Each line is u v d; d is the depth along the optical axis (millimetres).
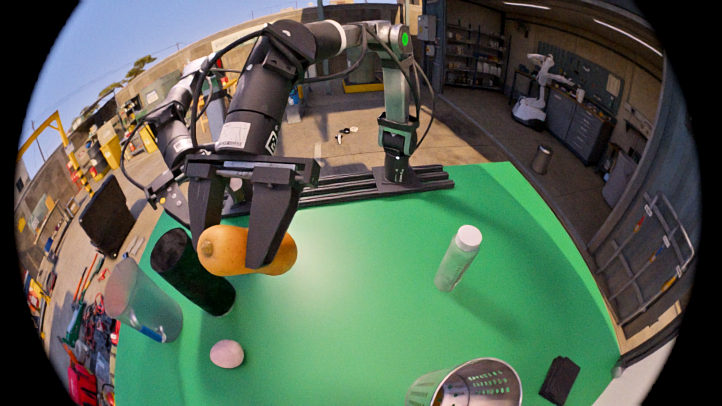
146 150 3443
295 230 573
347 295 441
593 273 1062
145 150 3411
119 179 2832
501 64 4237
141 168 2929
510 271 438
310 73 5346
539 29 2457
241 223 600
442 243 518
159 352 296
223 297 385
